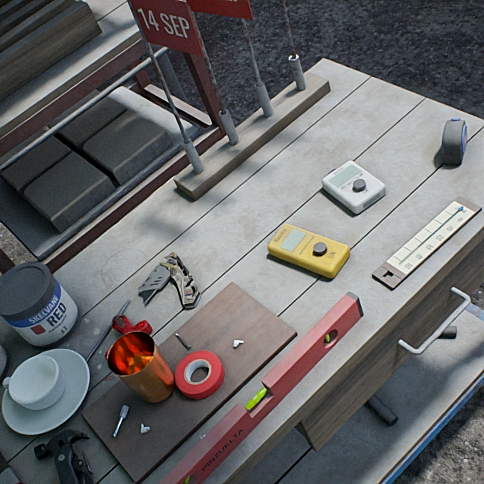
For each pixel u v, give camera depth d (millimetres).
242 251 1239
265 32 3282
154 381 1008
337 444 1574
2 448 1108
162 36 1096
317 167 1326
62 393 1120
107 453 1047
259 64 3121
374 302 1086
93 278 1303
